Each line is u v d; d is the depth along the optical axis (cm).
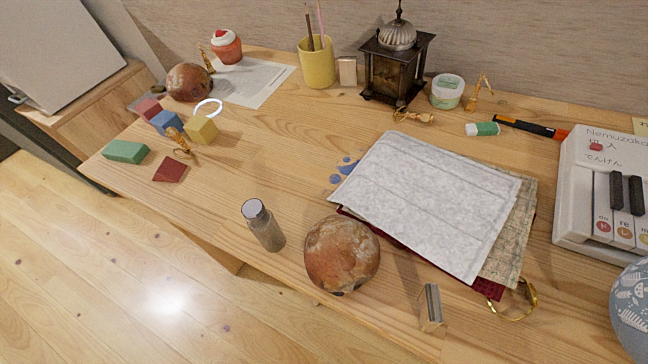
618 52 42.9
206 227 44.0
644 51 41.5
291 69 67.8
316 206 44.0
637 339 24.3
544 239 37.0
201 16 78.6
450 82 51.5
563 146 43.6
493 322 32.1
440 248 35.4
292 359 94.3
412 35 46.6
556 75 49.1
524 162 44.5
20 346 106.8
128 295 113.9
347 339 95.9
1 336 109.8
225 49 67.9
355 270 33.1
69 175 159.8
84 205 145.2
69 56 95.1
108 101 105.9
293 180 47.6
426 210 38.8
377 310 34.2
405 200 40.1
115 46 114.3
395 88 53.1
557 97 51.6
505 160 45.1
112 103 107.3
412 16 52.8
